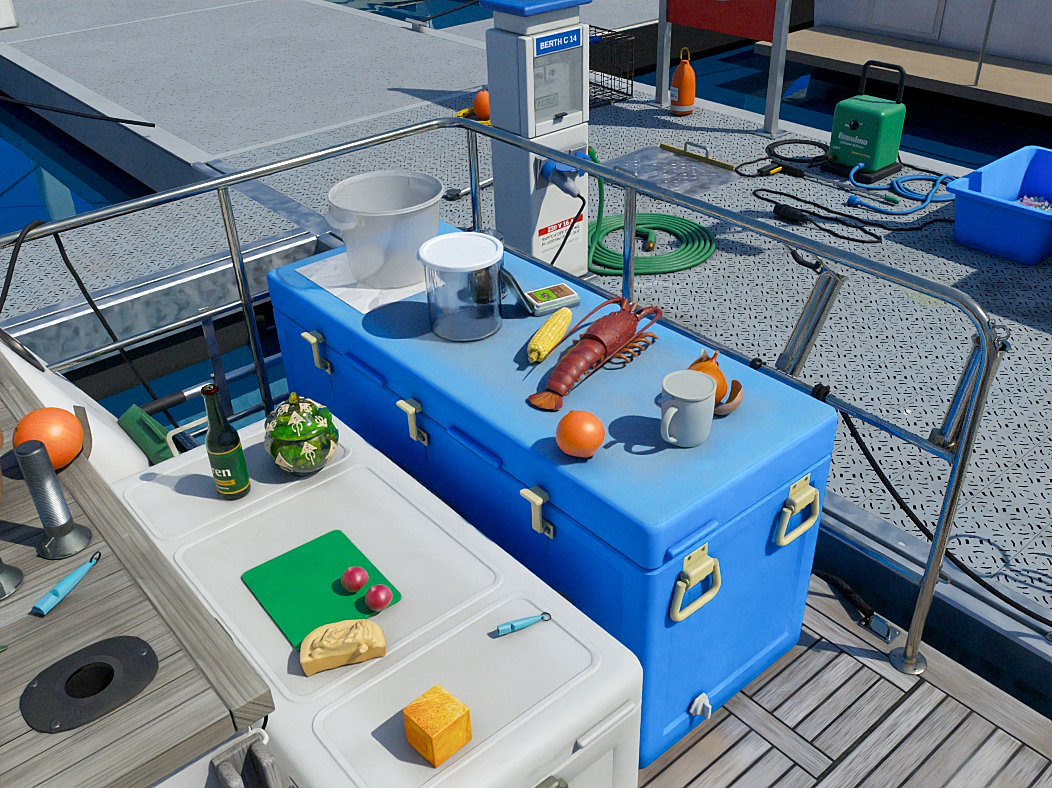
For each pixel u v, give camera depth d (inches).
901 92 159.00
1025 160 149.54
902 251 140.11
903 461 98.54
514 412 67.13
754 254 140.95
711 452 62.56
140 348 141.99
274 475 72.38
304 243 150.57
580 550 63.80
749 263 138.33
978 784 67.49
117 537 42.79
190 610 38.89
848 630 79.82
